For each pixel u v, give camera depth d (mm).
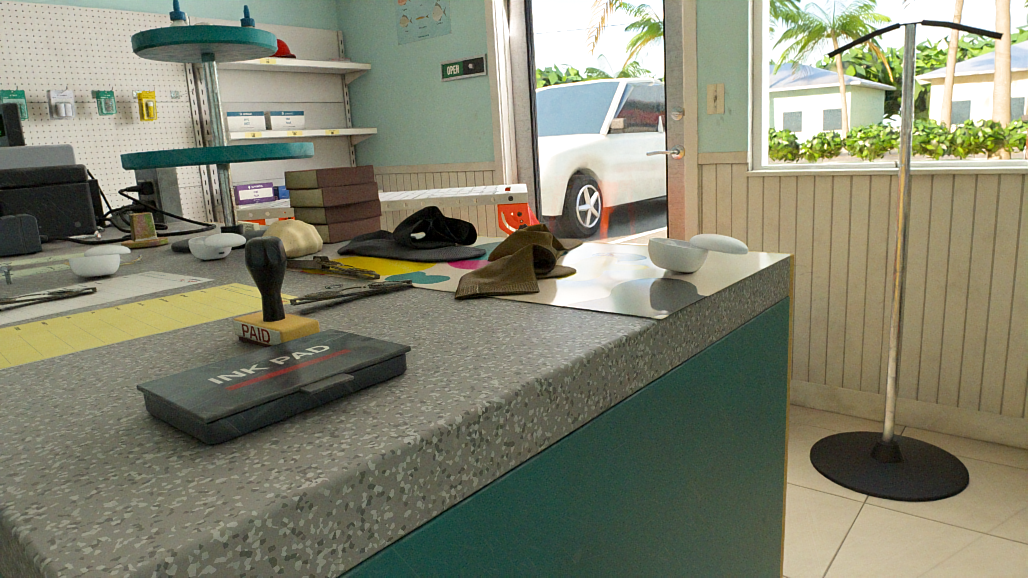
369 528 255
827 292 2445
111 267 729
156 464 259
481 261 677
